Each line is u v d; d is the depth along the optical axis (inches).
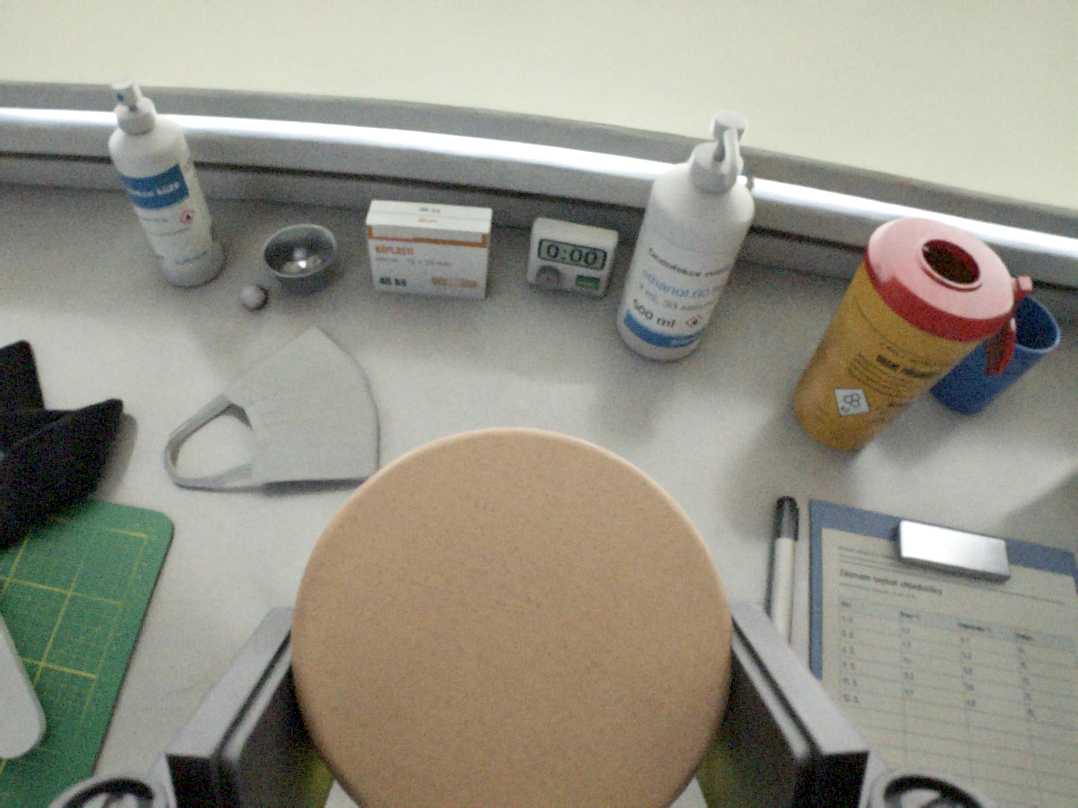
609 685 3.46
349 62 19.92
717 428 20.90
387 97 20.84
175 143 18.95
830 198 21.36
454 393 21.22
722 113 16.01
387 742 3.32
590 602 3.63
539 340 22.39
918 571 18.45
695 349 22.45
